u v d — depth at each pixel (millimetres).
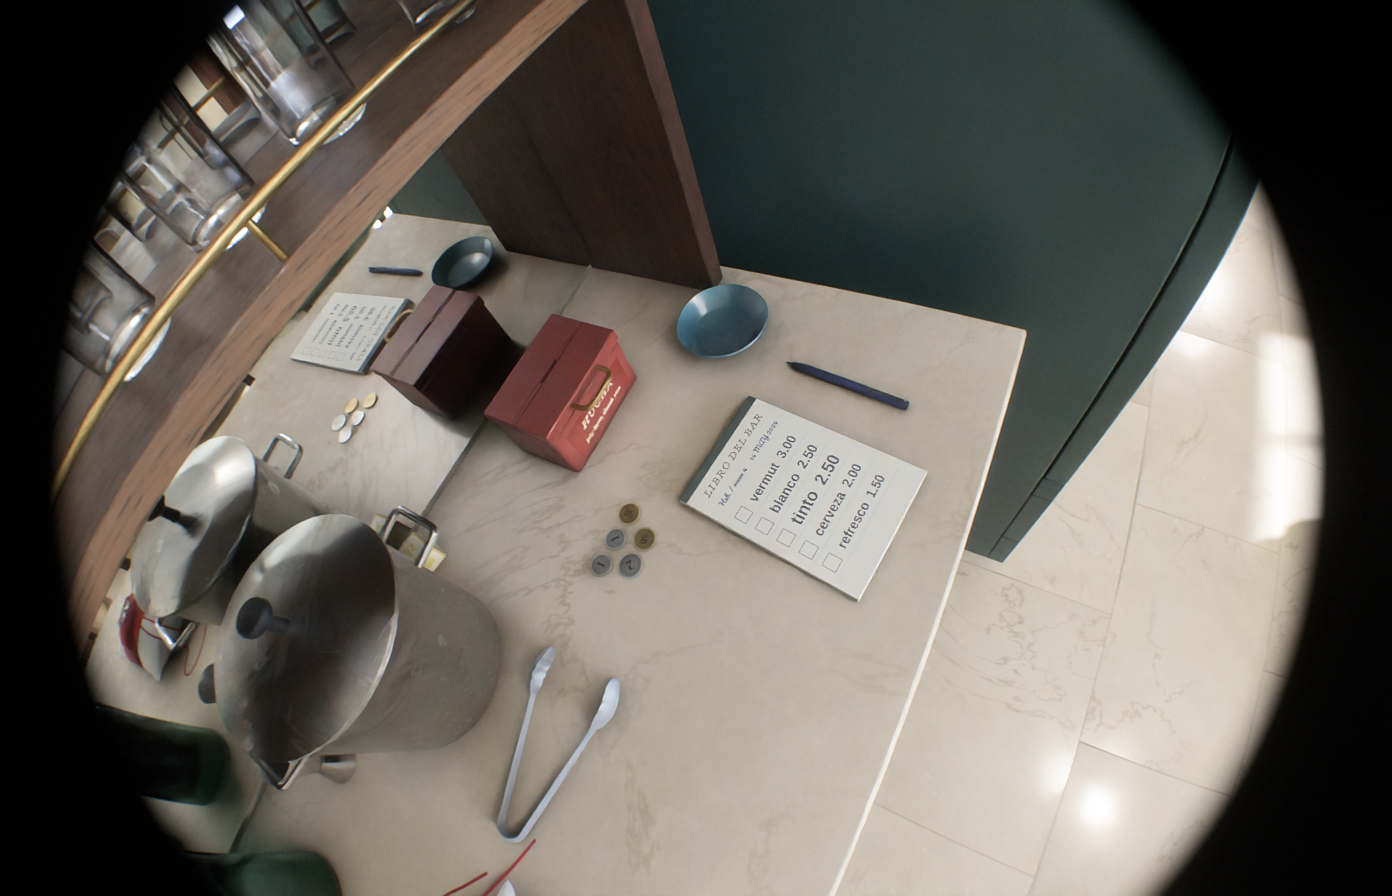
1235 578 1144
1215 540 1195
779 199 669
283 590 412
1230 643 1089
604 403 622
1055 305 602
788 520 530
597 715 479
